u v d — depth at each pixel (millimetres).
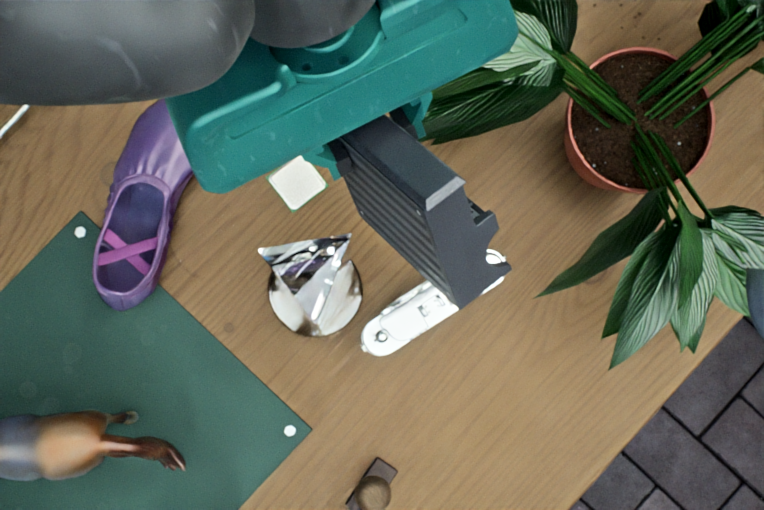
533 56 824
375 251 981
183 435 958
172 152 947
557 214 989
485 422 969
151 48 378
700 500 1879
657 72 914
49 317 965
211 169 611
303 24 532
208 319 972
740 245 812
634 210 841
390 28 586
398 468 963
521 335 977
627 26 1008
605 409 973
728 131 1001
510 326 978
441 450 965
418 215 631
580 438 970
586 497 1875
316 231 982
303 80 585
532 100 819
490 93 826
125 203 970
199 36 380
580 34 1006
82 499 950
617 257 880
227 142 604
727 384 1900
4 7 361
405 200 634
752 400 1898
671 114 906
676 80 912
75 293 968
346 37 585
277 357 970
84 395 959
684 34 1009
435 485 962
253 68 581
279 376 968
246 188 984
